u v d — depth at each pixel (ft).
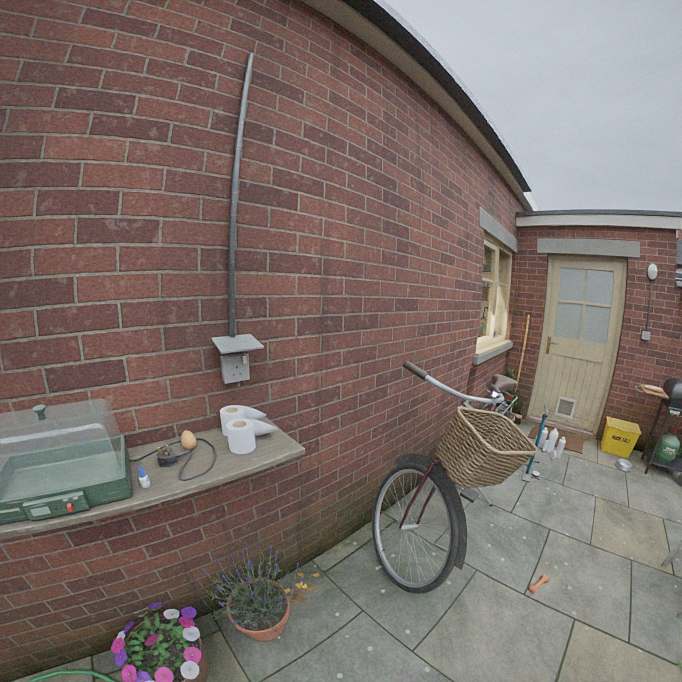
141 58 1.390
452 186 5.098
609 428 6.322
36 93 0.950
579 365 8.149
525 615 2.515
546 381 9.202
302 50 2.371
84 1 0.823
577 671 1.411
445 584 3.423
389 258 4.043
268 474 3.203
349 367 3.844
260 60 2.110
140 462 1.900
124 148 1.613
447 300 5.502
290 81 2.413
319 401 3.576
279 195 2.697
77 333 1.689
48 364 1.542
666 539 2.713
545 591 2.818
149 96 1.585
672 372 5.169
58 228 1.434
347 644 2.508
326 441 3.790
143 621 1.924
